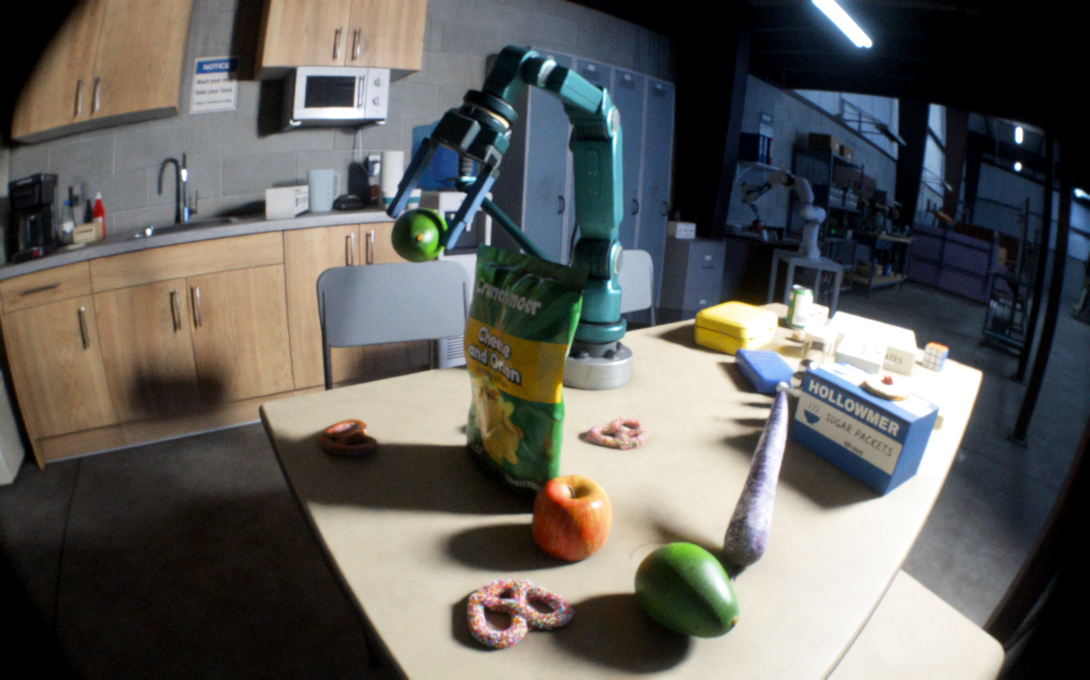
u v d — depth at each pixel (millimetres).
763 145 4328
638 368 955
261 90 2114
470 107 554
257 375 2034
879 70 3413
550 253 2954
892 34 2735
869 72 3463
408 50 2177
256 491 1654
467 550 466
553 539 445
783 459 642
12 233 1442
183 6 1456
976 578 1158
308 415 702
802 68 4024
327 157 2463
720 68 3528
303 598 1212
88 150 1625
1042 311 8271
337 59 1993
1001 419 2391
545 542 452
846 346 821
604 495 463
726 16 3323
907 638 571
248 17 1905
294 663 988
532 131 2633
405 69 2218
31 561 946
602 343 859
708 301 3766
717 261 3699
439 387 829
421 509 523
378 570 426
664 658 342
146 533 1295
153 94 1546
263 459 1862
